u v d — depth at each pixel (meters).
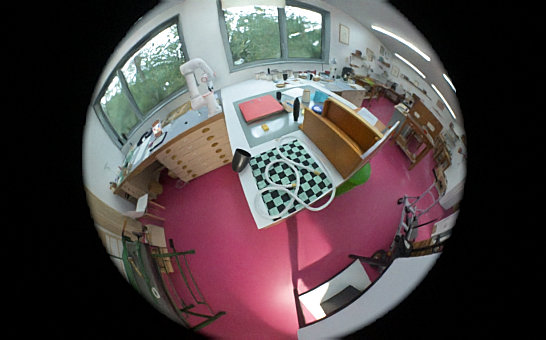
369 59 1.941
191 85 0.708
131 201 0.860
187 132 0.909
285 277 0.703
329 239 0.924
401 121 1.373
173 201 1.274
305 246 0.920
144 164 0.756
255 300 0.483
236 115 0.905
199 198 1.328
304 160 0.568
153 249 0.549
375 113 2.439
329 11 0.672
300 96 1.057
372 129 0.411
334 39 1.370
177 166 1.141
